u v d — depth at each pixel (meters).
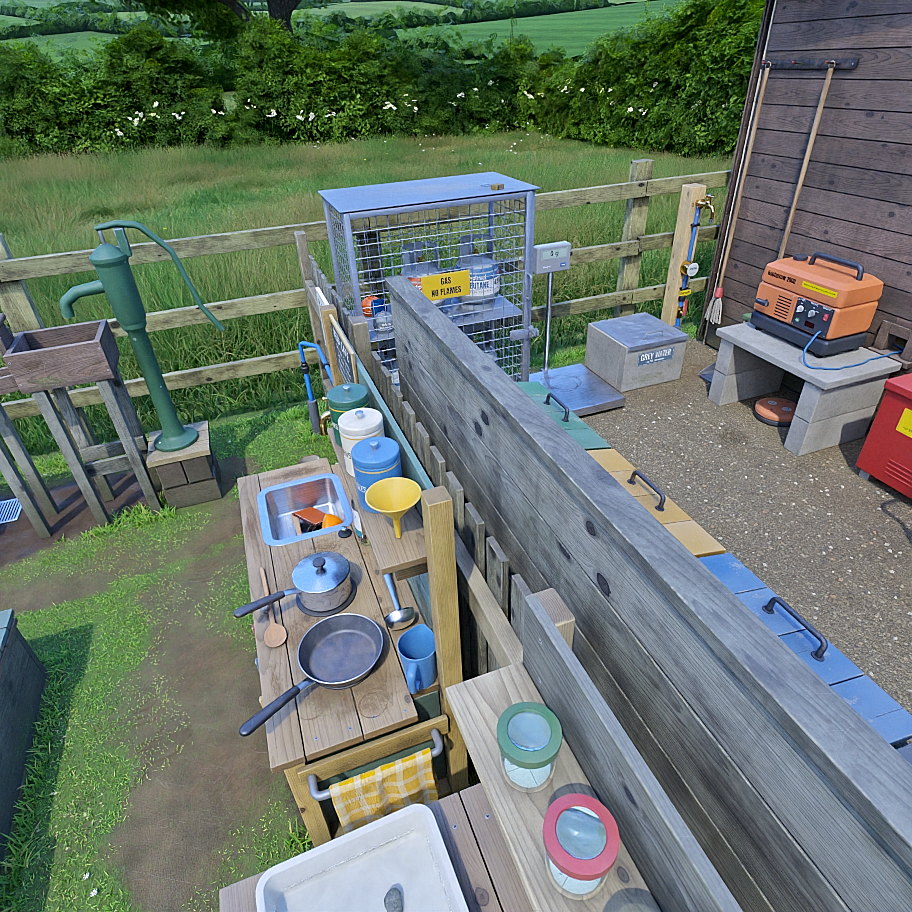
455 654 1.242
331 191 2.827
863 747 0.523
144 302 4.355
